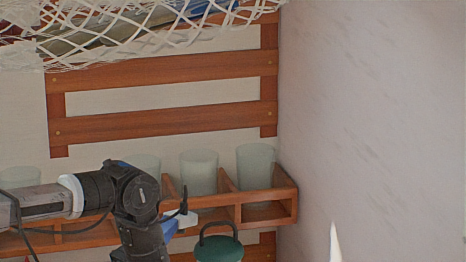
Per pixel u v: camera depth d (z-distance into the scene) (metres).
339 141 1.538
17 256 1.658
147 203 1.327
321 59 1.583
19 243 1.673
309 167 1.692
